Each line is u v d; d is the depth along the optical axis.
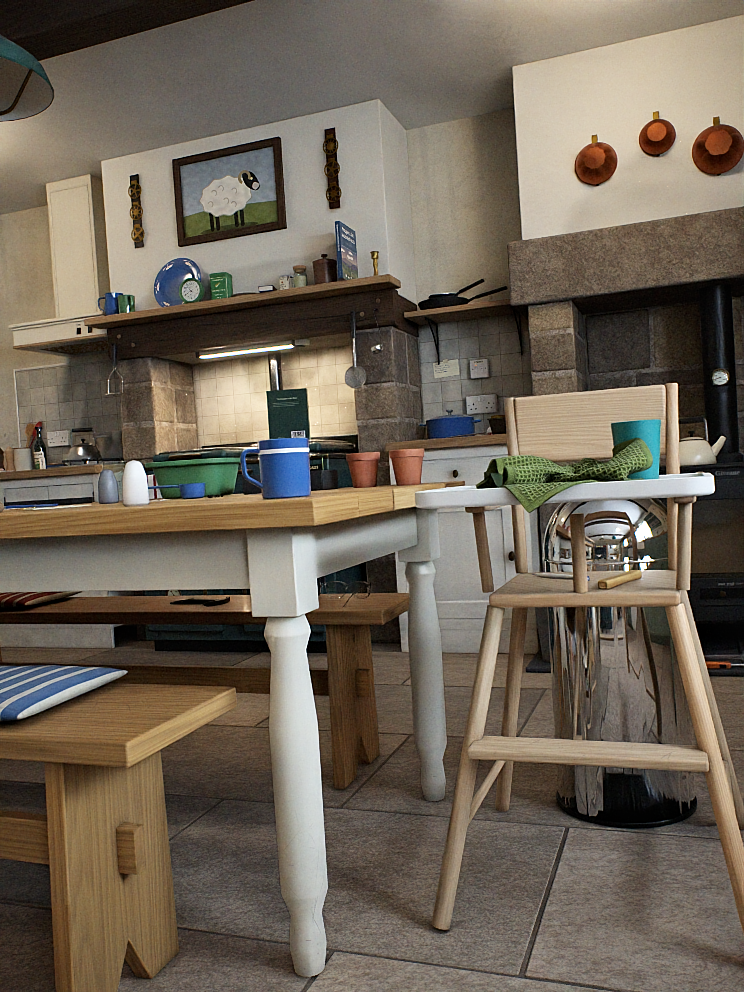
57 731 1.184
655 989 1.248
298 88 3.659
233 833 1.900
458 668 3.333
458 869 1.452
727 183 3.315
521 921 1.458
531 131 3.559
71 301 4.561
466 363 4.122
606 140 3.459
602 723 1.809
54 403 4.966
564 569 1.848
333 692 2.131
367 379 3.885
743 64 3.275
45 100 2.067
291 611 1.293
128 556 1.423
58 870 1.191
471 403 4.089
